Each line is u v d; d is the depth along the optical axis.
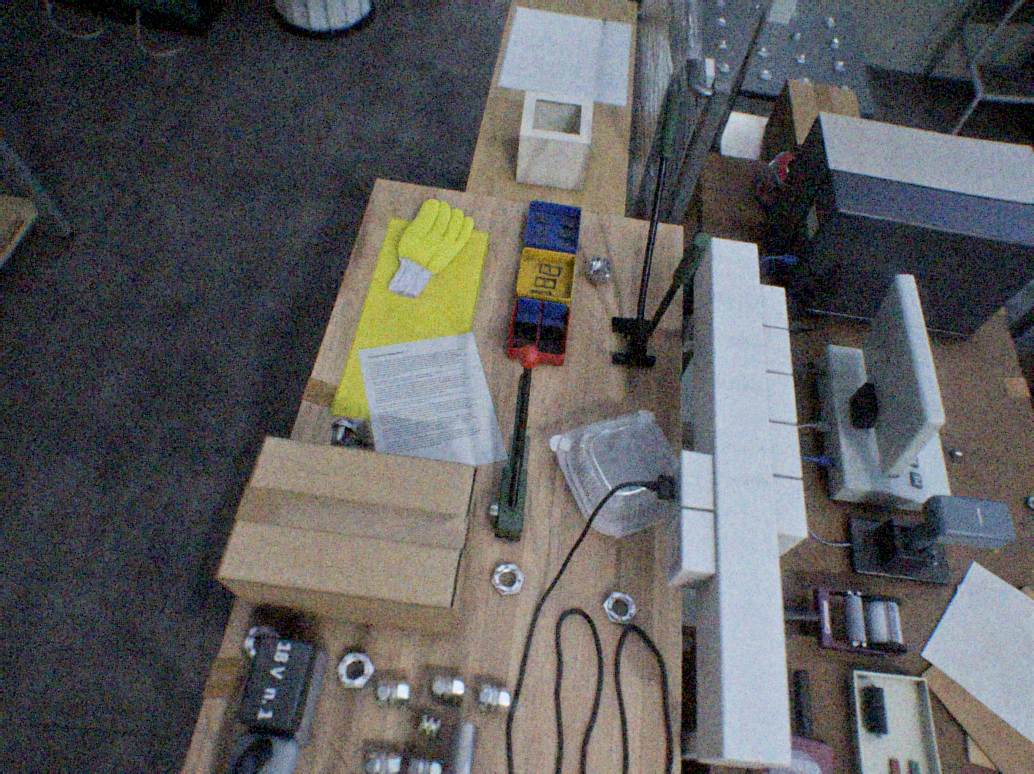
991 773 0.963
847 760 0.953
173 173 2.602
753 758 0.731
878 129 1.227
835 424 1.171
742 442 0.927
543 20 1.916
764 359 1.004
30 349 2.163
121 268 2.356
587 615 1.013
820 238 1.165
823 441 1.214
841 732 0.971
